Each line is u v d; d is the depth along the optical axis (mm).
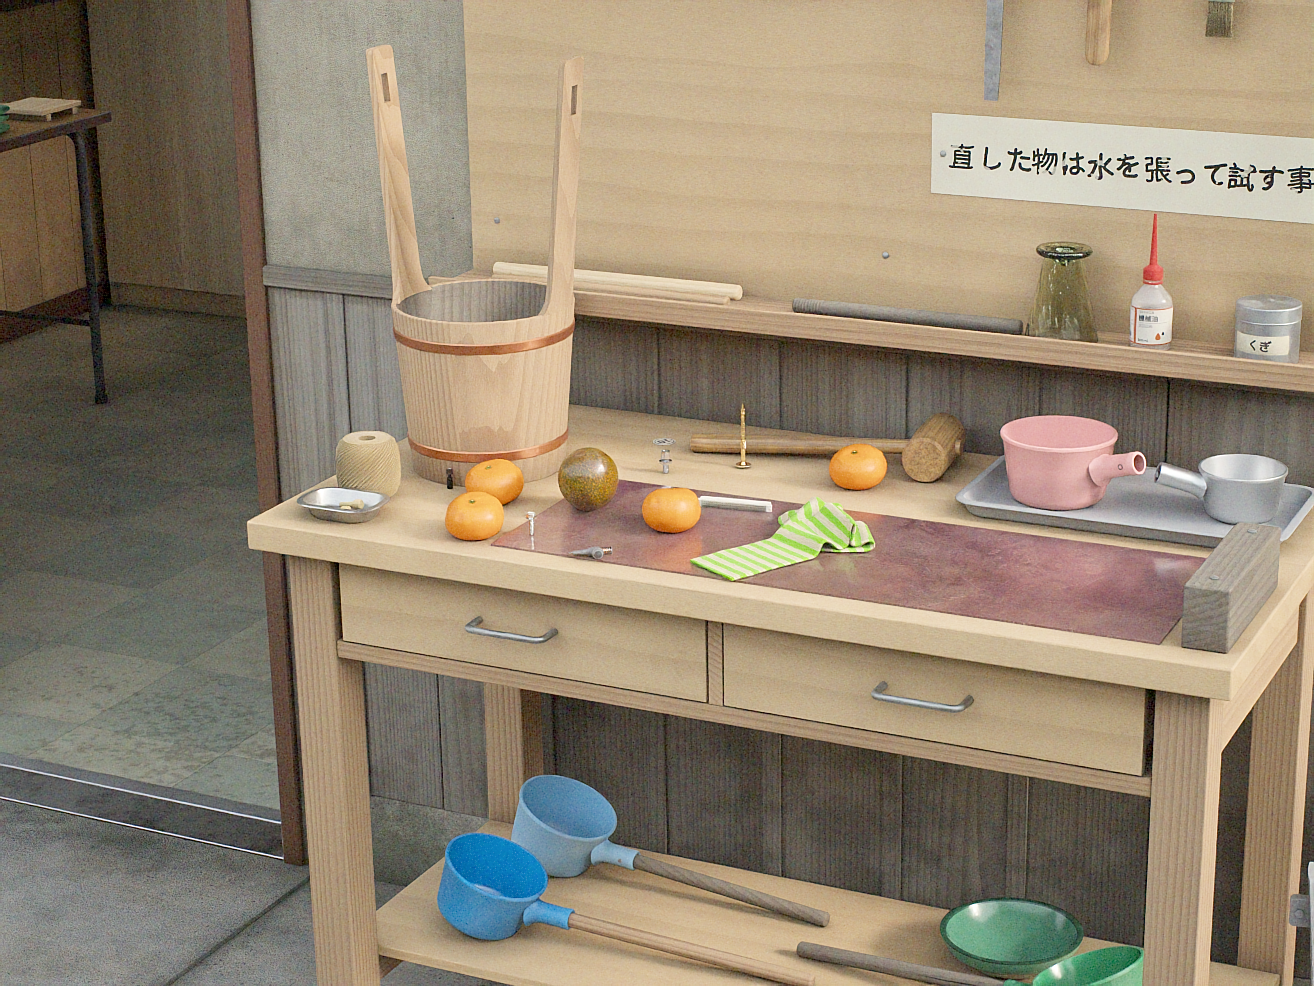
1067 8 3161
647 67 3427
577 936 3457
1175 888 2846
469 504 3112
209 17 7091
